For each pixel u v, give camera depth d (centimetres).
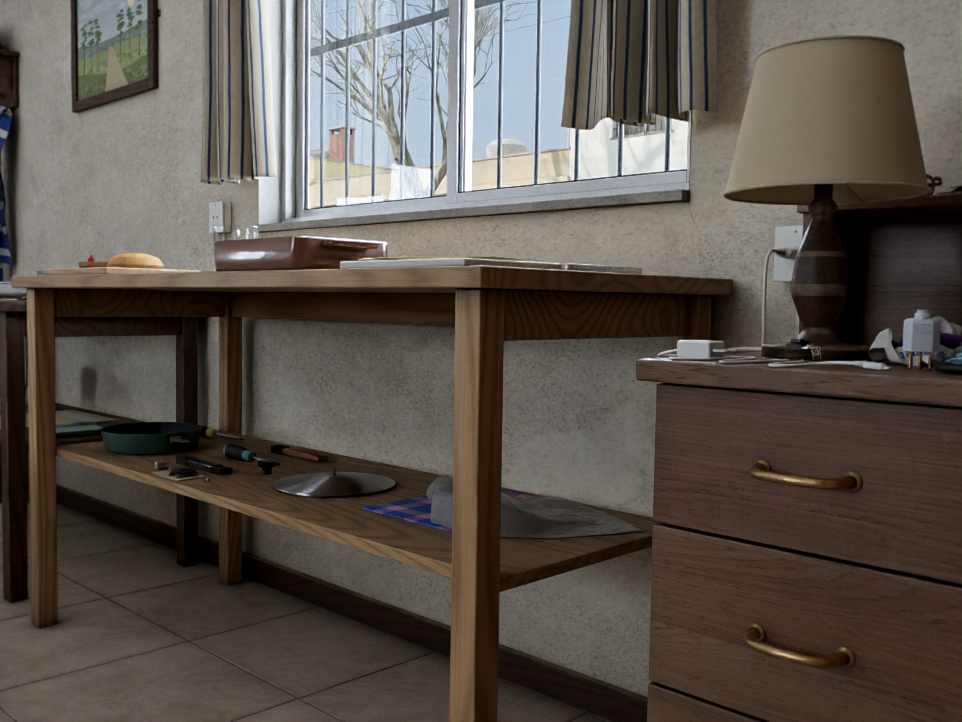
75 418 306.2
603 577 186.4
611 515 168.7
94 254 343.7
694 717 111.0
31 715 184.7
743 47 161.6
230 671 208.0
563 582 193.6
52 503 233.6
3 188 392.5
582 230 187.2
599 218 184.2
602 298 143.7
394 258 137.8
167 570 284.2
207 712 187.2
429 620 222.0
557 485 193.9
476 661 126.2
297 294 243.6
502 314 126.1
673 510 112.1
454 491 127.5
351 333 239.8
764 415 103.5
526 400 199.0
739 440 105.7
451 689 129.2
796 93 111.0
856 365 99.8
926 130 141.3
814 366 102.9
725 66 164.1
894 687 94.6
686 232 170.7
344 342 242.0
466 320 124.8
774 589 103.4
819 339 117.7
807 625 100.8
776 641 103.4
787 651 97.9
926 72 141.0
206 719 184.1
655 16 158.0
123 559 295.3
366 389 236.3
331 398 246.6
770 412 103.0
